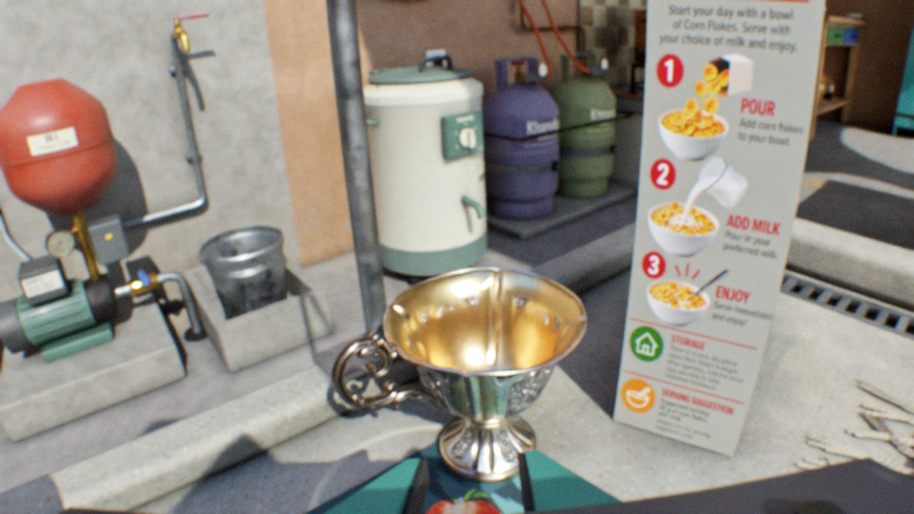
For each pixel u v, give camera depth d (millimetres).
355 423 306
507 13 2037
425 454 279
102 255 1137
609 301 421
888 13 3404
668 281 246
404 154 1442
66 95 1006
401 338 238
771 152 198
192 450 254
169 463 246
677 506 64
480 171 1566
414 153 1437
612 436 283
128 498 234
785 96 187
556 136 1936
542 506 98
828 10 3757
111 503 228
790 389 301
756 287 221
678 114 215
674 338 254
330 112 1702
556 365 348
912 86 3170
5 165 967
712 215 222
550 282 272
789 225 204
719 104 204
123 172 1350
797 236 430
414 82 1384
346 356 209
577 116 2067
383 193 1528
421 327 266
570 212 2071
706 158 215
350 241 1897
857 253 389
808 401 288
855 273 393
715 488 67
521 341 280
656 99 218
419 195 1485
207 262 1281
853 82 3720
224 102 1476
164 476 244
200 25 1365
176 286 1540
